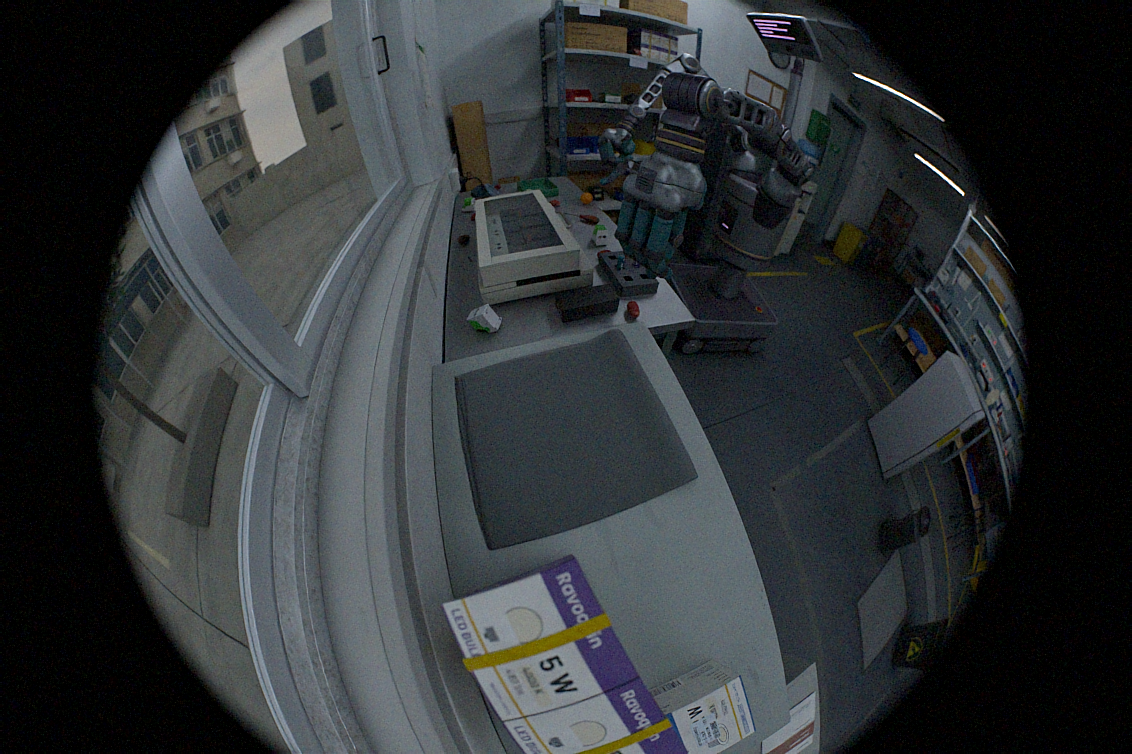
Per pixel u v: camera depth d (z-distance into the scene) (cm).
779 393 138.9
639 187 36.3
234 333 13.8
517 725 8.9
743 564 28.1
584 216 88.8
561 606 14.2
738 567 28.0
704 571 28.4
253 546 11.5
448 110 114.0
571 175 162.8
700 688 16.0
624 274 66.3
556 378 44.6
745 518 103.5
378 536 18.5
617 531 32.4
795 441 121.6
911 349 135.8
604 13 55.0
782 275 210.1
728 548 29.7
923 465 92.3
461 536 32.2
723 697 13.5
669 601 26.8
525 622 13.6
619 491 34.8
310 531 17.0
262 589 10.1
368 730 7.0
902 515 79.7
